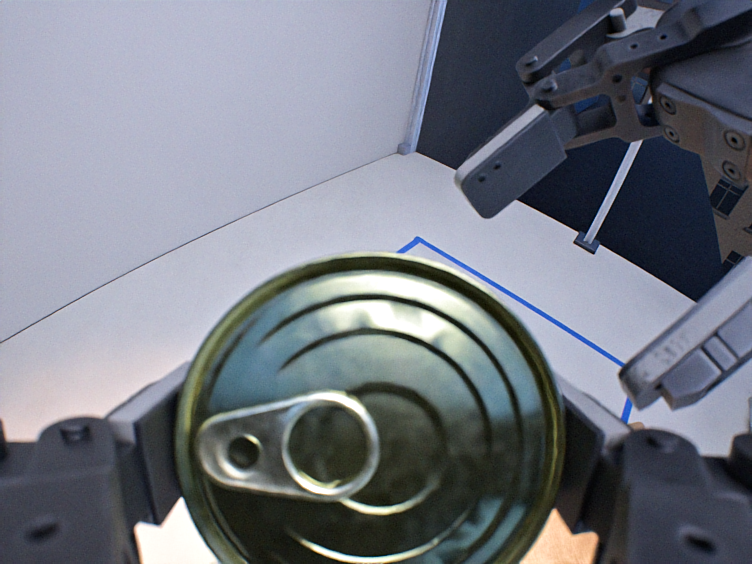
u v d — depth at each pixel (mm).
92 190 519
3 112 366
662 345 68
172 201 651
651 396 75
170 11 464
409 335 76
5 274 457
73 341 522
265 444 71
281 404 72
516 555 66
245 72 626
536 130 118
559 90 113
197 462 71
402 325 76
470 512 70
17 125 385
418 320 77
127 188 568
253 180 779
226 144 680
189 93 567
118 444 57
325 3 663
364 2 731
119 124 502
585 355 646
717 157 87
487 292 73
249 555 68
